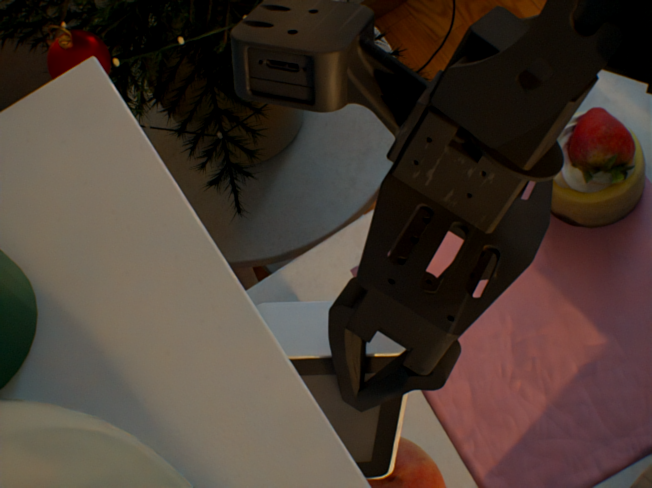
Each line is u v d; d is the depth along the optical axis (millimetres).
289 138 1256
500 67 391
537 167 425
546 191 478
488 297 419
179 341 374
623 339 784
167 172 402
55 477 224
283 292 843
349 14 445
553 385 780
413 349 409
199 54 1070
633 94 859
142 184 401
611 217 809
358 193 1232
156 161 404
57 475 225
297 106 434
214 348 371
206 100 1172
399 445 717
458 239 835
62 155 412
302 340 501
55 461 229
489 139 406
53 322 385
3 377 374
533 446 765
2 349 366
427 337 403
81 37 883
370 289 401
